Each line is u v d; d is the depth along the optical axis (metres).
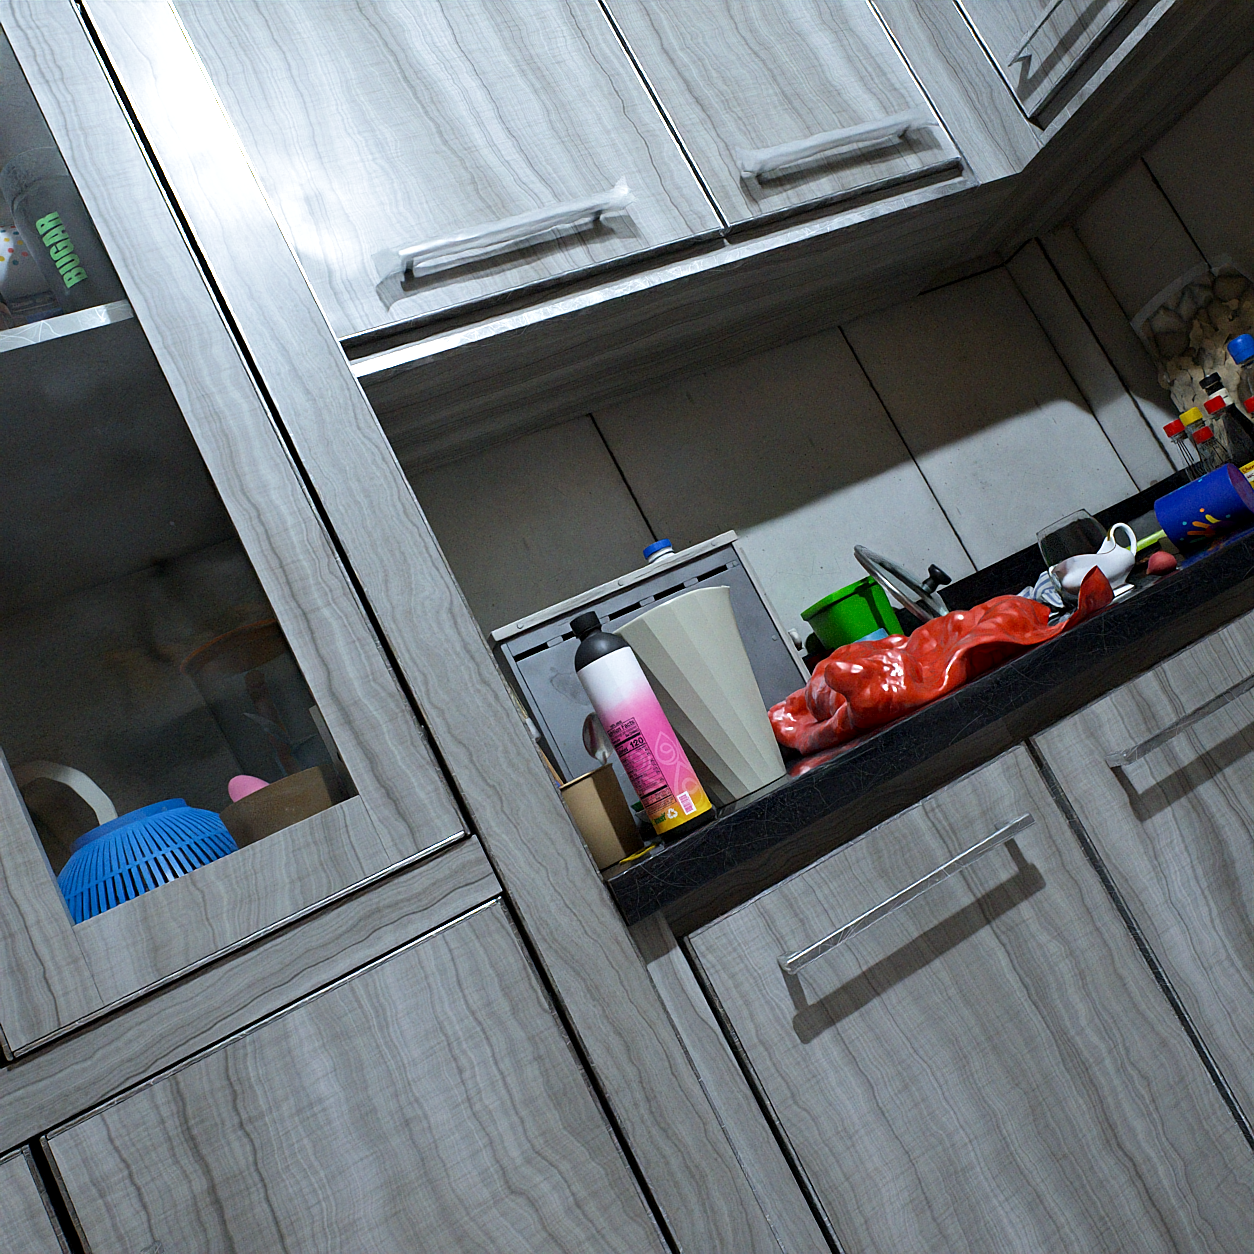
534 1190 0.760
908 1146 0.853
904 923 0.905
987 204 1.626
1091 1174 0.888
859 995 0.876
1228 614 1.121
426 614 0.856
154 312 0.863
